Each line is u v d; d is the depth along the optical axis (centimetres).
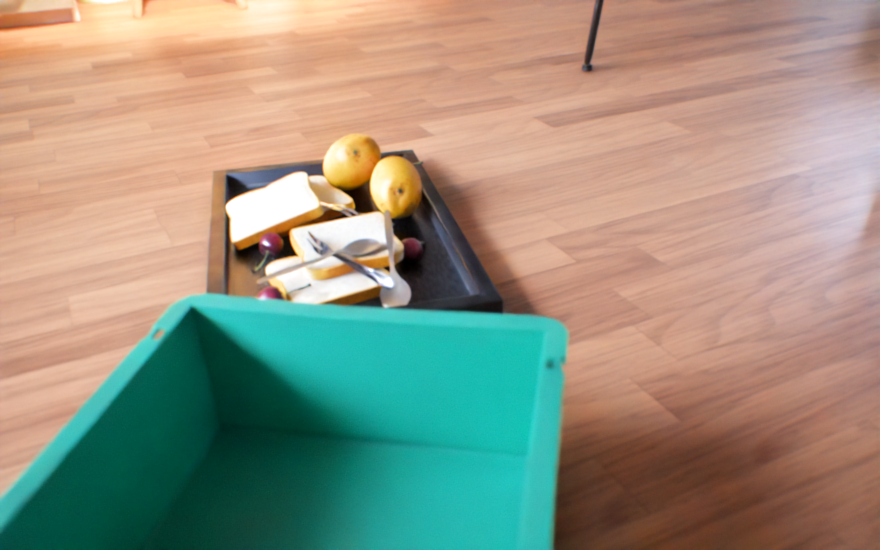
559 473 59.3
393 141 126.4
